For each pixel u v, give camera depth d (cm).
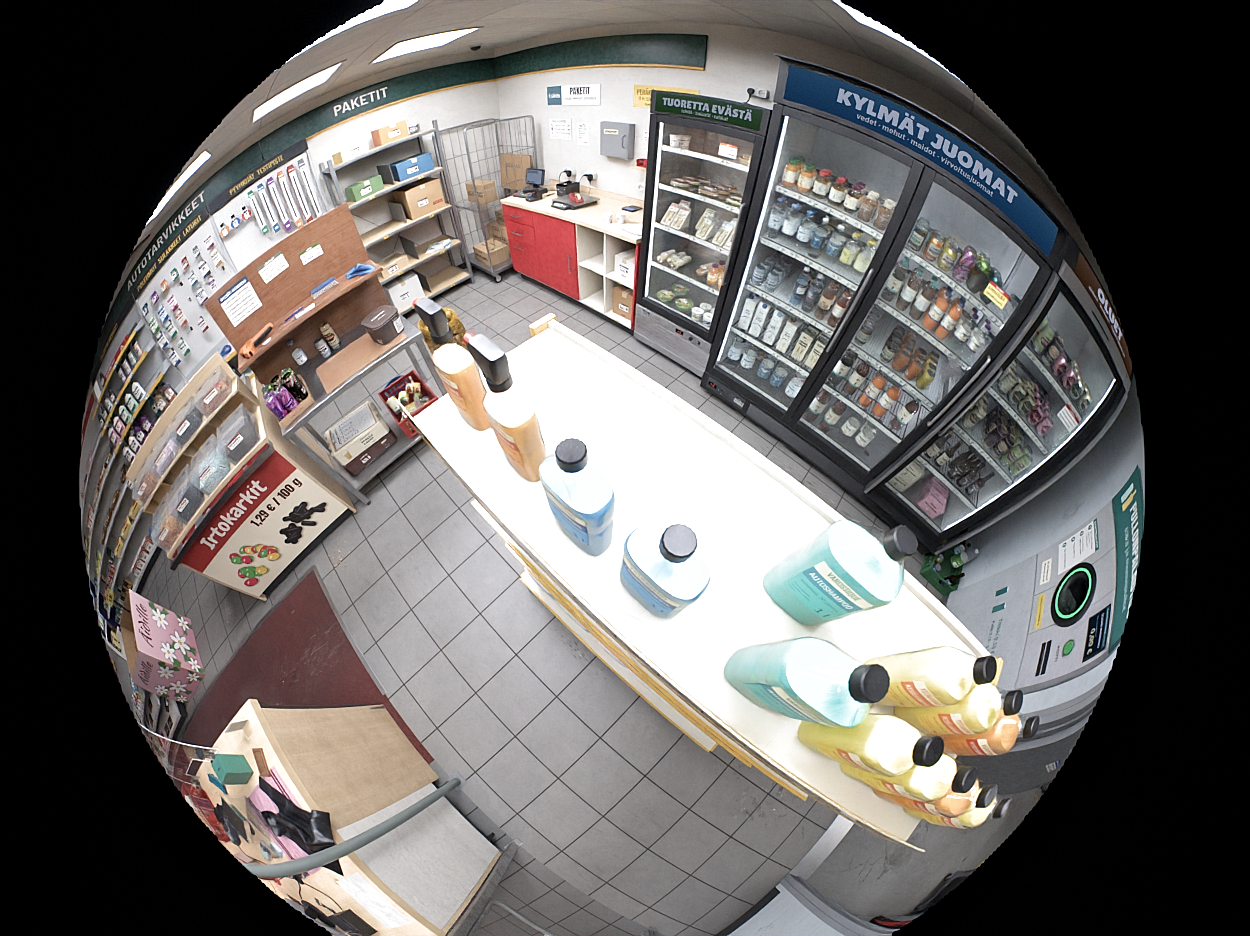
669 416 66.0
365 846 56.7
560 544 53.2
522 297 316.3
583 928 86.5
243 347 110.0
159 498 93.3
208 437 115.2
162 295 95.0
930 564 177.4
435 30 65.3
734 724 40.5
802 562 39.3
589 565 51.7
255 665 142.4
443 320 44.3
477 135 241.2
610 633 46.6
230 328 103.0
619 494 57.7
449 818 105.7
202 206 82.4
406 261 264.9
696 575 35.1
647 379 68.8
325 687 145.4
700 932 82.2
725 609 48.6
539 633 171.2
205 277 127.4
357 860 47.9
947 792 19.3
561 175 263.2
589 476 40.6
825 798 33.3
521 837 117.4
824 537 35.3
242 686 132.5
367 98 134.3
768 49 87.2
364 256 143.4
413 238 281.3
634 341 282.6
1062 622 59.6
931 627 45.3
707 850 114.2
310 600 169.7
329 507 178.5
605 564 51.8
